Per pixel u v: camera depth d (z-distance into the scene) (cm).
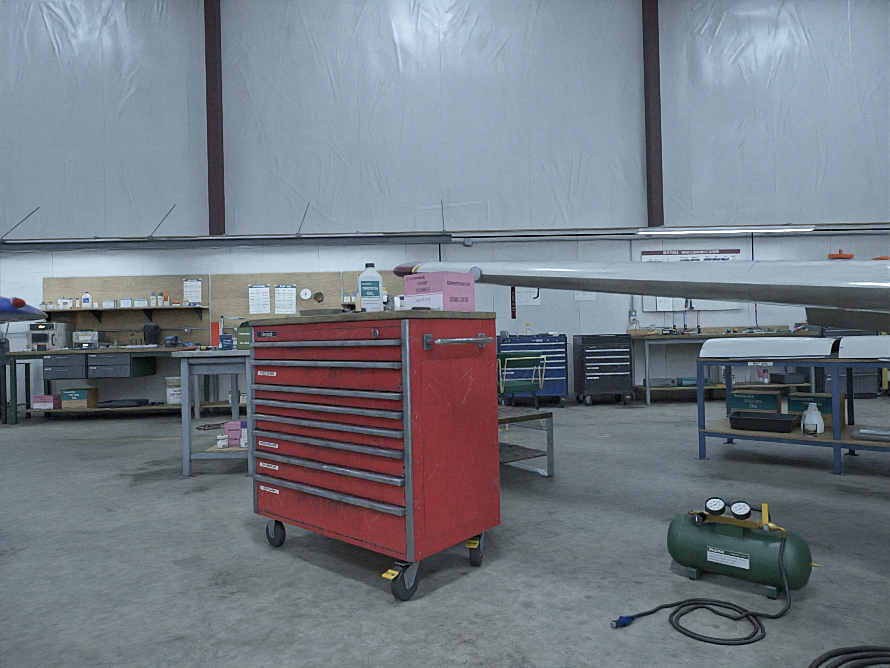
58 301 800.7
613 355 784.6
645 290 268.3
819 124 881.6
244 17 857.8
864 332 792.8
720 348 446.1
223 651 188.9
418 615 210.0
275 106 858.2
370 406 230.0
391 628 201.1
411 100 863.2
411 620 206.4
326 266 830.0
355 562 260.9
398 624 203.8
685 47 875.4
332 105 860.0
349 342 233.7
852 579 231.0
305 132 859.1
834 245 851.6
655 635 192.3
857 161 881.3
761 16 880.3
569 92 869.5
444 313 232.2
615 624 195.7
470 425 243.6
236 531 307.2
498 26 867.9
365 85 861.5
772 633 191.7
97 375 747.0
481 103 865.2
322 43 859.6
